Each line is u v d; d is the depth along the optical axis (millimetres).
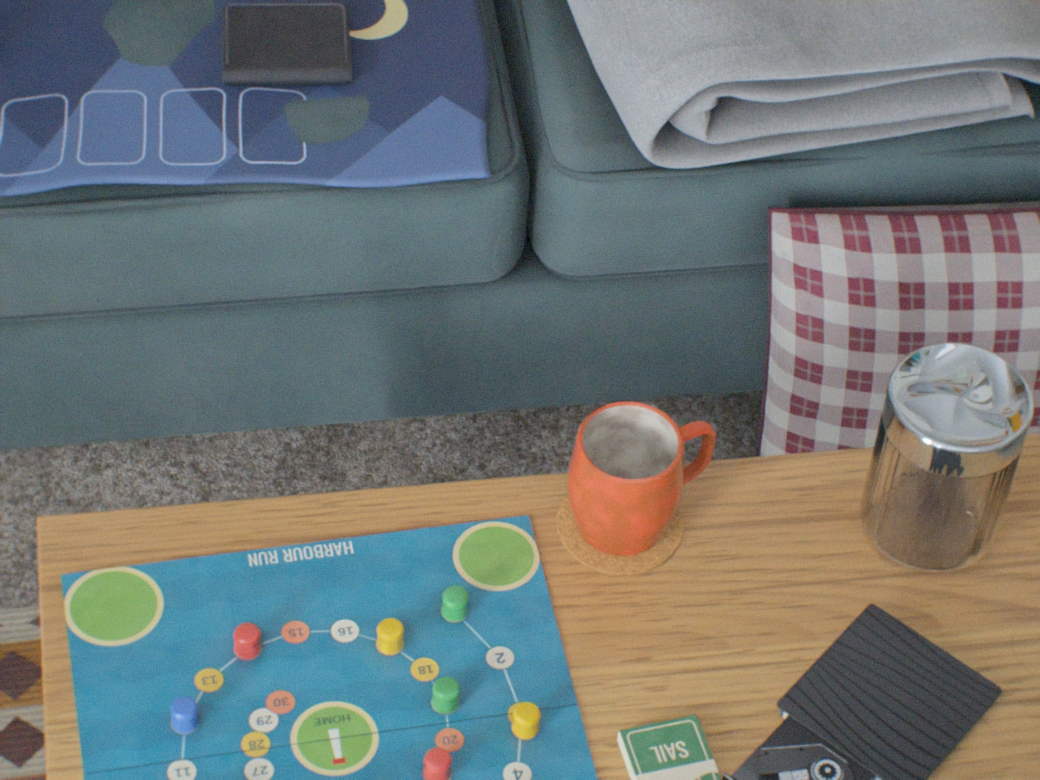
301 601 1941
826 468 2057
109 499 2550
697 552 1995
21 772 2336
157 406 2410
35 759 2346
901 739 1878
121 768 1838
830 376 2316
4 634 2435
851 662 1919
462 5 2366
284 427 2464
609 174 2261
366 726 1872
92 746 1848
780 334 2324
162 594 1938
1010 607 1978
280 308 2341
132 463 2581
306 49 2289
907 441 1894
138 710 1870
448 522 2001
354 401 2446
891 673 1914
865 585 1984
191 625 1921
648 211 2285
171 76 2284
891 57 2237
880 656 1923
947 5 2289
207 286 2273
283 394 2424
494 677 1906
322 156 2227
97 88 2268
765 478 2047
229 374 2392
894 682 1909
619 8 2284
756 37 2220
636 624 1948
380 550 1976
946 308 2281
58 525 1978
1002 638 1958
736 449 2637
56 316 2285
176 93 2271
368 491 2016
